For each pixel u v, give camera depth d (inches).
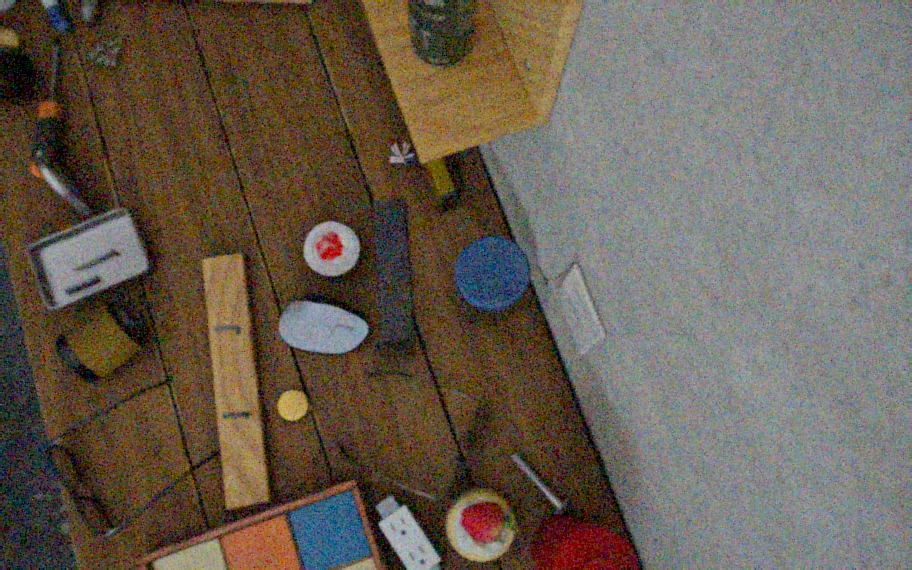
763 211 13.17
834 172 10.88
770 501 17.17
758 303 14.50
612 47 17.20
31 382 69.68
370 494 33.61
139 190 36.78
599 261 24.00
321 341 34.43
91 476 33.65
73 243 36.00
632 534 33.33
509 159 31.90
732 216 14.34
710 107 13.75
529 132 27.10
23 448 68.31
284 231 36.38
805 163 11.49
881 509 12.71
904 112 9.17
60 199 36.62
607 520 33.47
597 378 29.74
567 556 25.96
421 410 34.49
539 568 30.36
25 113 37.64
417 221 36.58
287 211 36.62
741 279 14.86
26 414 69.01
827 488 14.31
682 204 16.37
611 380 27.68
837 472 13.74
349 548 32.40
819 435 13.92
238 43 38.67
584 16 18.22
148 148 37.29
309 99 38.00
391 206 36.58
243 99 37.96
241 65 38.39
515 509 33.54
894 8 8.77
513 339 35.30
